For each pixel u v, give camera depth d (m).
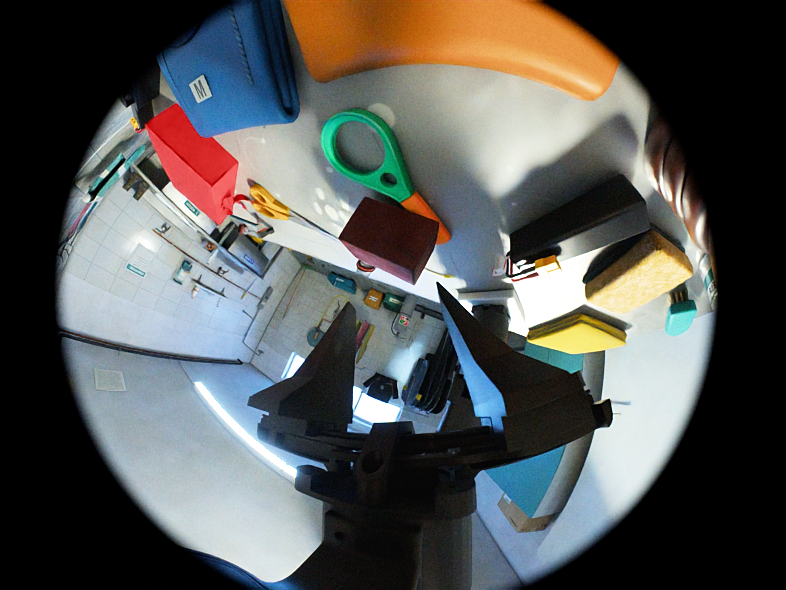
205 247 1.349
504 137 0.065
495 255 0.159
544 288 0.159
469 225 0.142
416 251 0.128
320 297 3.427
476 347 0.059
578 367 0.698
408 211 0.136
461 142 0.081
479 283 0.216
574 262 0.107
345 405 0.088
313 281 3.576
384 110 0.077
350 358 0.103
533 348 1.277
